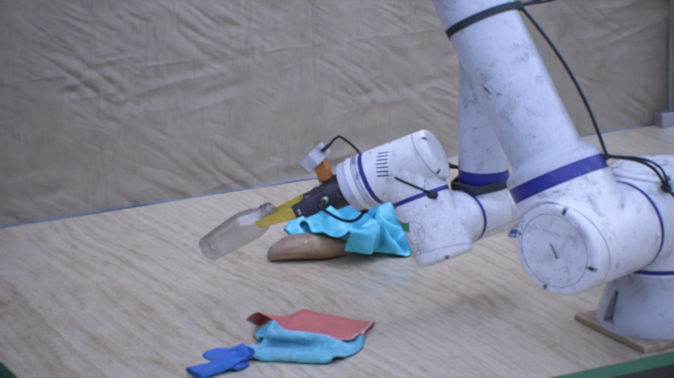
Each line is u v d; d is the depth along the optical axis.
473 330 3.267
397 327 3.294
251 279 3.578
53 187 3.997
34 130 3.948
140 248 3.794
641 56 4.582
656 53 4.603
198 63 4.073
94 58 3.970
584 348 3.166
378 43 4.256
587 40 4.502
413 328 3.287
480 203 3.324
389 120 4.318
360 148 4.299
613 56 4.545
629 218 3.025
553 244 3.009
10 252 3.798
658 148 4.424
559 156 3.009
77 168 4.012
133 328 3.335
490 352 3.161
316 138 4.244
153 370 3.133
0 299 3.515
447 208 3.268
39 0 3.885
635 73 4.585
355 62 4.239
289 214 3.335
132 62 4.009
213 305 3.440
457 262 3.638
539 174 3.009
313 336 3.197
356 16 4.213
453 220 3.268
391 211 3.741
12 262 3.733
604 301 3.228
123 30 3.984
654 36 4.588
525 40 3.063
